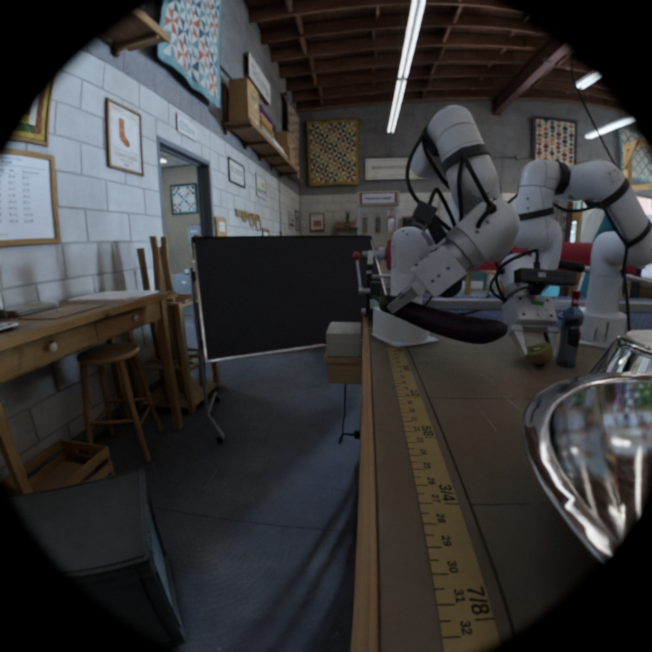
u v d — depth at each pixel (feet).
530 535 0.809
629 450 0.899
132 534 2.499
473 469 1.111
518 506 0.921
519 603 0.616
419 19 9.666
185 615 2.942
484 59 17.712
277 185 19.982
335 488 4.983
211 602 3.132
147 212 7.832
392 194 8.773
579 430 0.895
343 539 4.029
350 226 26.788
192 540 3.962
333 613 3.055
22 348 3.260
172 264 19.913
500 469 1.099
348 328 3.780
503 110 22.501
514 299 2.149
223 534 4.088
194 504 4.608
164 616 2.473
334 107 24.549
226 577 3.459
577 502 0.489
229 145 12.616
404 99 23.678
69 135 5.237
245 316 5.878
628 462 0.881
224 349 5.569
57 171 5.107
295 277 6.475
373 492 1.026
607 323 2.315
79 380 5.840
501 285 10.627
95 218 6.143
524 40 15.449
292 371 9.805
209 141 10.909
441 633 0.578
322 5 13.084
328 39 16.700
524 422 0.753
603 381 0.961
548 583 0.651
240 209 14.058
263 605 3.136
